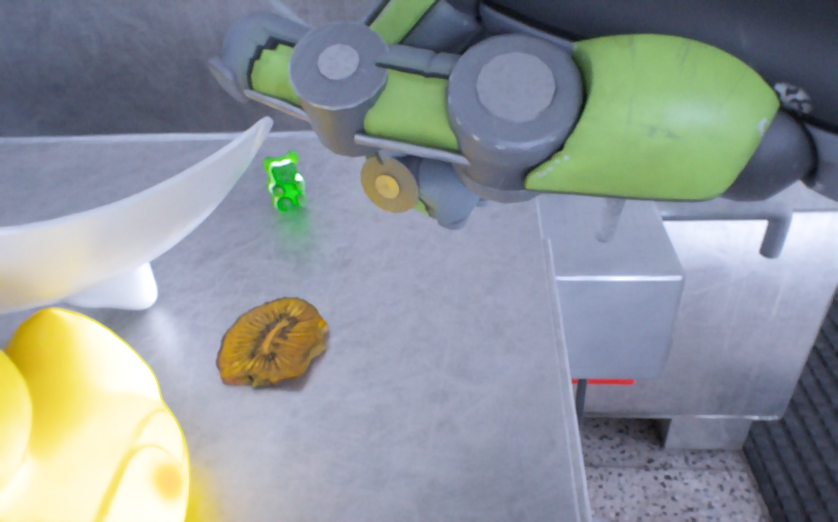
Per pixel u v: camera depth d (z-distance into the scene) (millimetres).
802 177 107
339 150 120
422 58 106
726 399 965
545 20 101
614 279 299
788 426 1092
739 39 92
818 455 1043
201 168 152
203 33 685
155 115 748
